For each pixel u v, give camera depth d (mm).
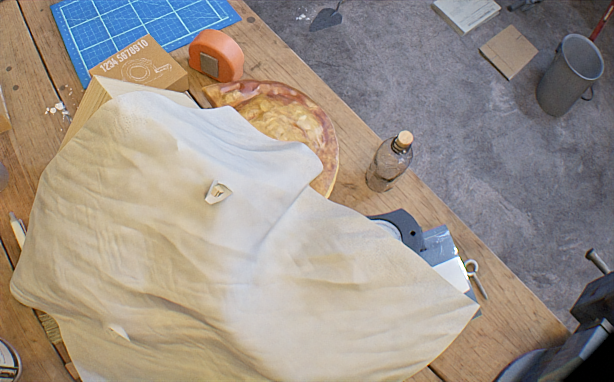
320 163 377
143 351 334
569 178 1235
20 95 569
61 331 346
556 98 1382
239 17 665
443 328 274
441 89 1572
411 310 285
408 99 1551
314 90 577
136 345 335
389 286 296
